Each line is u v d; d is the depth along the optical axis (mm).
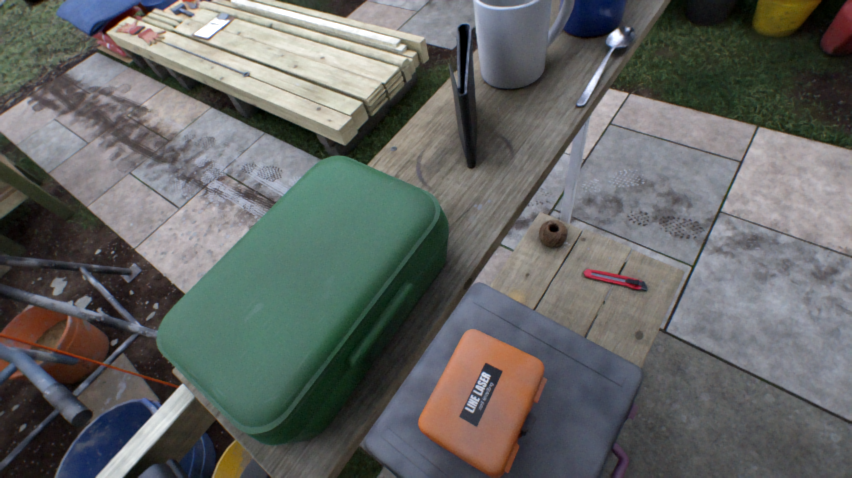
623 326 1023
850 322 1355
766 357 1342
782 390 1287
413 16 2878
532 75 460
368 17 2979
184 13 3057
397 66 2133
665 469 1227
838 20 1922
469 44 380
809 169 1690
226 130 2533
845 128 1768
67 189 2488
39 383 886
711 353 1379
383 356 326
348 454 299
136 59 3074
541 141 422
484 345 800
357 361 273
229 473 1253
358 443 306
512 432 710
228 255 314
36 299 1294
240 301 288
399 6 2990
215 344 273
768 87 1964
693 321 1443
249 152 2377
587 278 1108
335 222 313
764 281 1475
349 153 2227
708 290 1492
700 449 1239
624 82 2158
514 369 766
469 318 957
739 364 1345
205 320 285
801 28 2145
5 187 2133
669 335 1434
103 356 1769
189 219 2163
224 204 2176
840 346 1322
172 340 281
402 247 291
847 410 1228
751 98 1950
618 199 1771
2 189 2127
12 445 1638
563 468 765
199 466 1347
